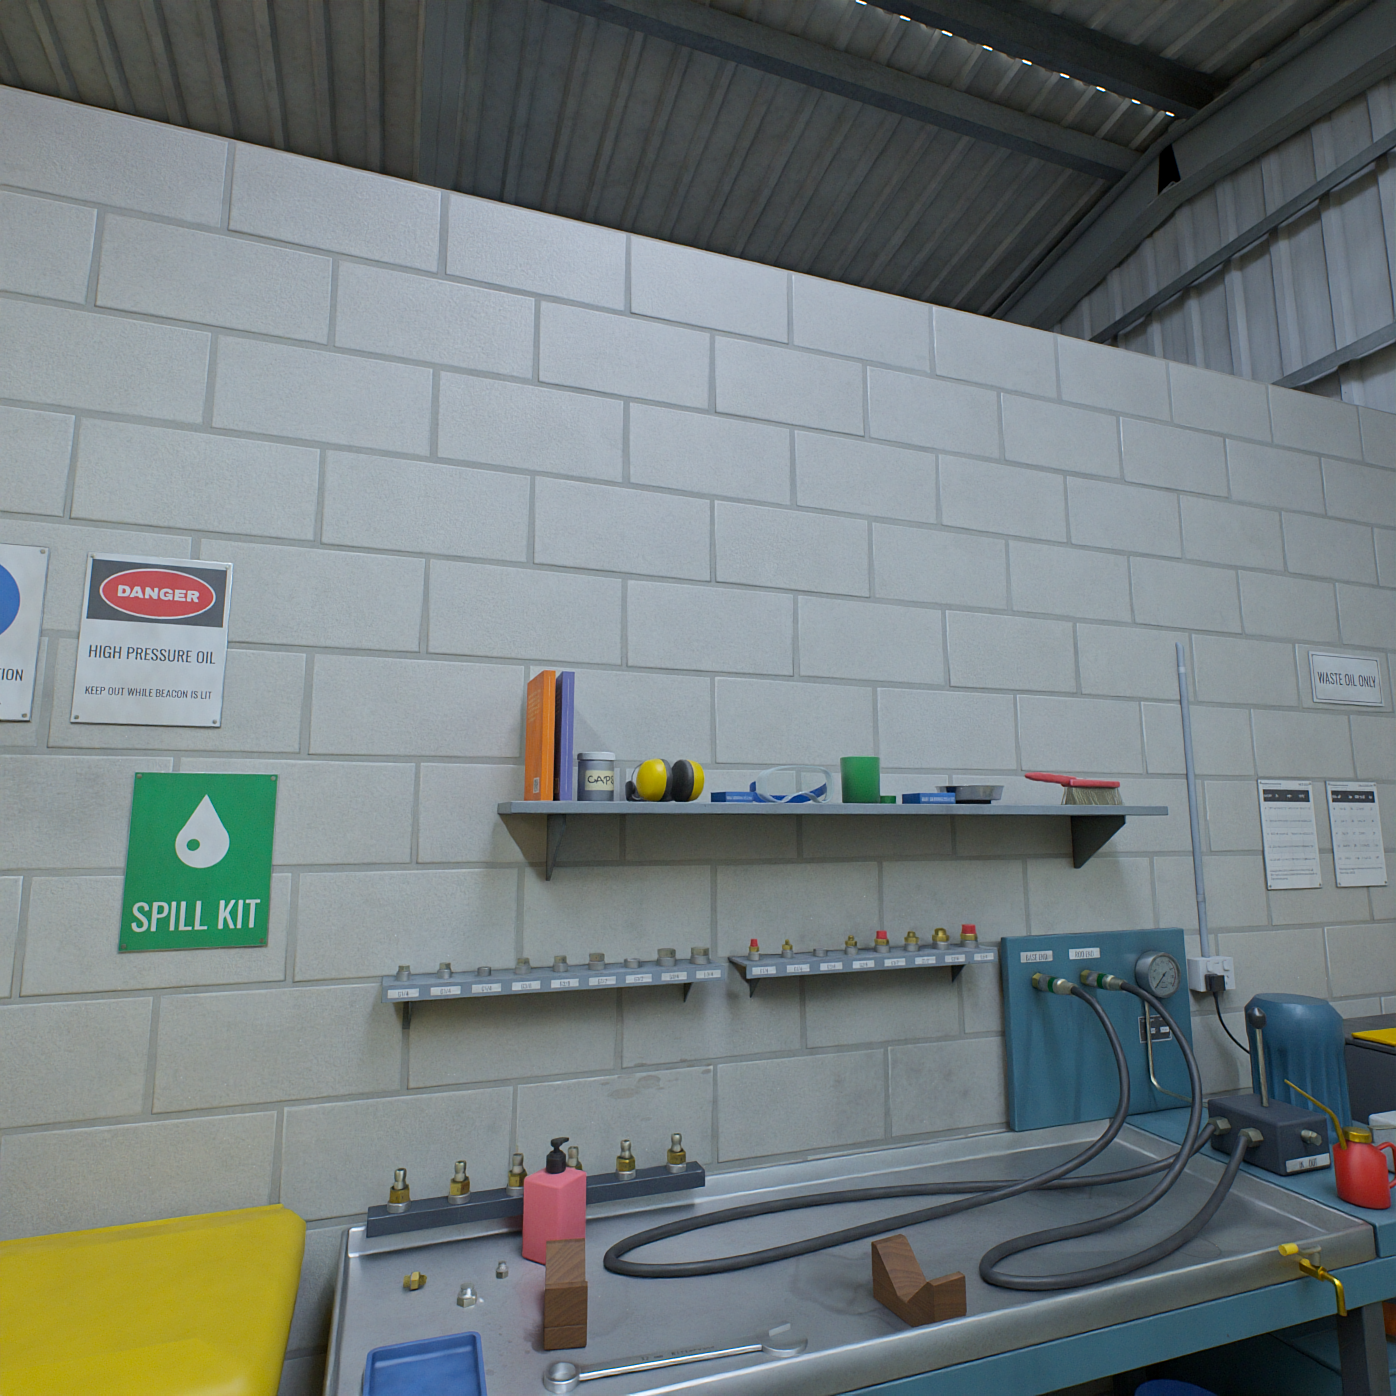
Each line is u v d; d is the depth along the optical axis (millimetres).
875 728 1956
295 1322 1426
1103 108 3648
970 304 4744
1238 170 3413
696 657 1829
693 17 3103
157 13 3082
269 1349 1005
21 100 1537
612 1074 1654
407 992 1461
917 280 4550
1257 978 2239
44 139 1541
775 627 1903
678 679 1810
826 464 2007
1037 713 2114
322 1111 1479
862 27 3273
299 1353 1422
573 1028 1640
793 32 3255
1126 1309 1265
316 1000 1500
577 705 1729
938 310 2183
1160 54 3363
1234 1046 2181
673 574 1837
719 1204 1627
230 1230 1252
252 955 1476
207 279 1601
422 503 1679
